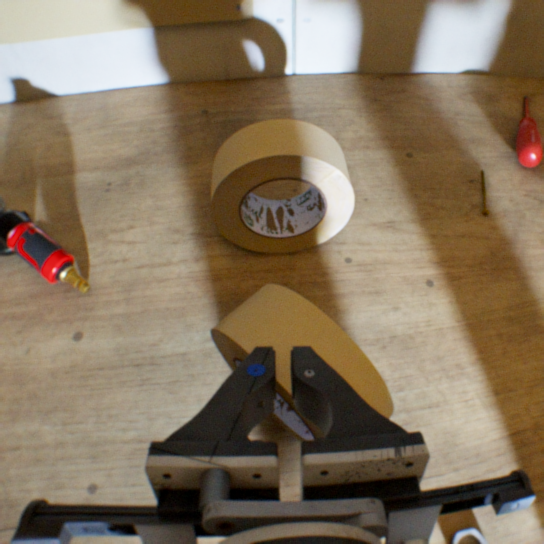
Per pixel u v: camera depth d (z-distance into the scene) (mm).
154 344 355
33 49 517
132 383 330
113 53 557
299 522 101
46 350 335
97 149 508
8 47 505
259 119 571
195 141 531
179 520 115
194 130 545
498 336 395
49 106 561
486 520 287
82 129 531
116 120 548
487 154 570
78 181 469
